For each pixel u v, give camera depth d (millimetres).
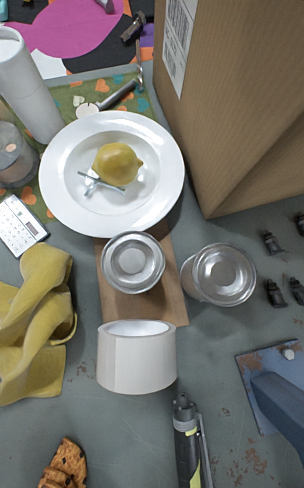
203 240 290
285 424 184
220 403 241
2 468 226
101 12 401
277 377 231
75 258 283
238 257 207
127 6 405
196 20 180
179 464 209
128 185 304
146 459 228
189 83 225
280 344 253
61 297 224
